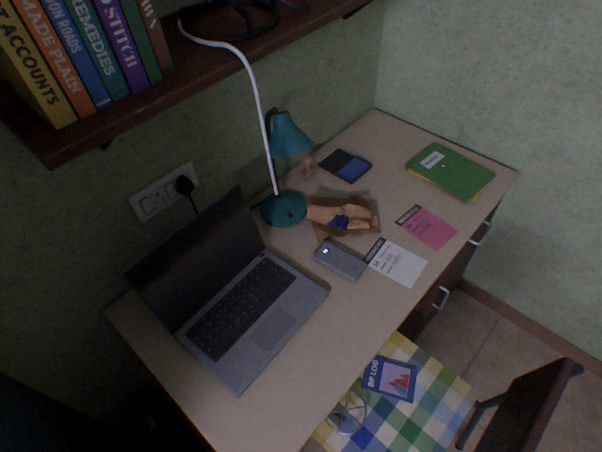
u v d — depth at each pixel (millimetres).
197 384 838
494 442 757
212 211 873
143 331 923
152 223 956
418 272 998
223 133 980
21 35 416
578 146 1073
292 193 1179
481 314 1718
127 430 1368
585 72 958
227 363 849
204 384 837
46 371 944
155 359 877
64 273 839
